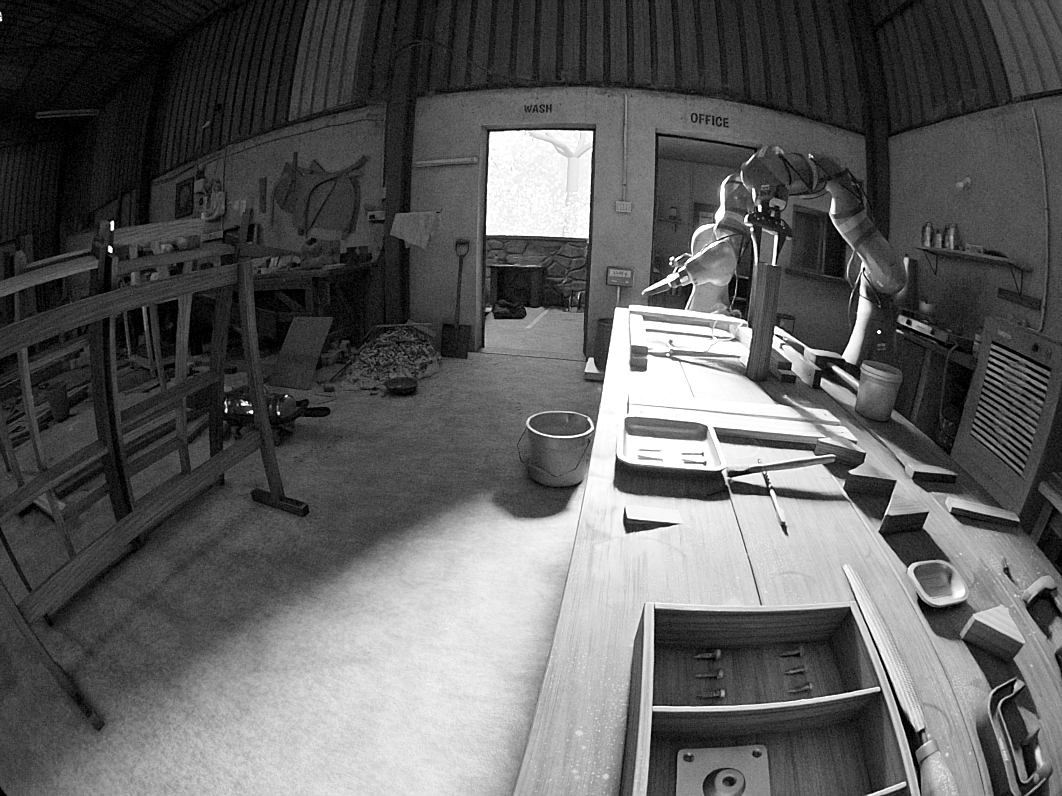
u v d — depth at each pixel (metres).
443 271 3.981
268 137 3.818
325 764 0.684
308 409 2.355
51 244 4.661
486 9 3.124
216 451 1.690
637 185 3.421
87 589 0.889
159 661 0.785
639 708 0.229
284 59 3.578
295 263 3.795
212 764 0.556
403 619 1.210
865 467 0.561
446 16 3.199
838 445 0.639
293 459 2.090
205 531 1.430
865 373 0.834
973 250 1.597
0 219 2.893
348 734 0.788
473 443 2.399
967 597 0.290
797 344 1.580
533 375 3.568
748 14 2.663
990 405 1.300
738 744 0.220
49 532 1.037
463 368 3.687
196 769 0.517
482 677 1.030
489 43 3.265
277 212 4.091
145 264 0.938
